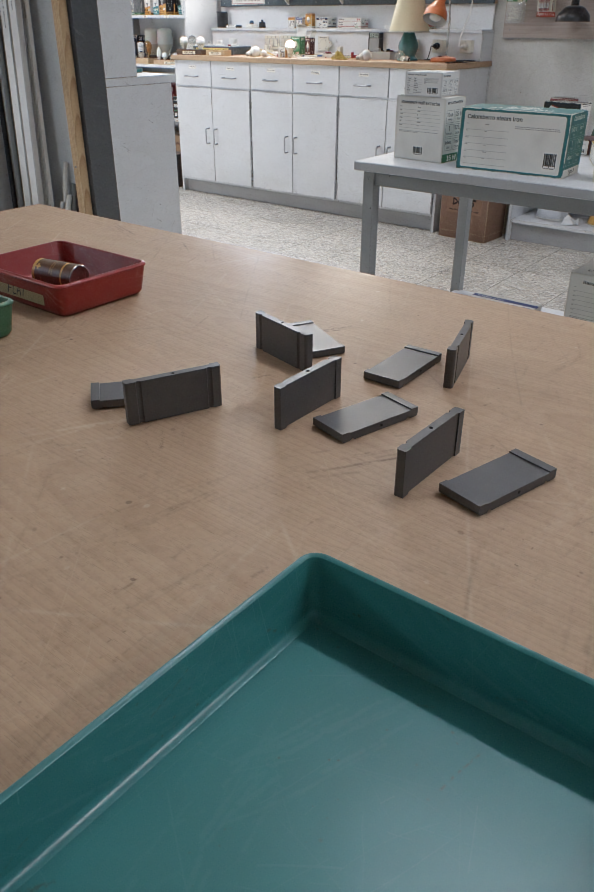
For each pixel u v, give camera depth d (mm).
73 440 464
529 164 1916
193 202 5277
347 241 4347
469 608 332
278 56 4751
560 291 3550
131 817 241
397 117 2130
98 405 499
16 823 218
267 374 550
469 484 410
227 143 5206
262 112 4929
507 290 3562
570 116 1816
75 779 233
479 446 458
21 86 2919
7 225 950
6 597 338
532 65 4330
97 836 236
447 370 524
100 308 676
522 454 436
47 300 653
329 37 4875
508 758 261
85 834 236
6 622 324
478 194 1974
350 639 311
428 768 257
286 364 566
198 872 226
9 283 679
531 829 238
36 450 453
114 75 3079
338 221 4779
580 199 1822
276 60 4710
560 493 412
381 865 228
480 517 392
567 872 226
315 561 309
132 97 3180
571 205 1840
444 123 2038
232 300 695
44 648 310
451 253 4126
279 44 5116
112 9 2982
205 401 497
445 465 438
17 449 454
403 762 259
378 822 240
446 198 4354
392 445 459
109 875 225
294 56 4809
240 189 5365
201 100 5201
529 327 635
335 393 512
